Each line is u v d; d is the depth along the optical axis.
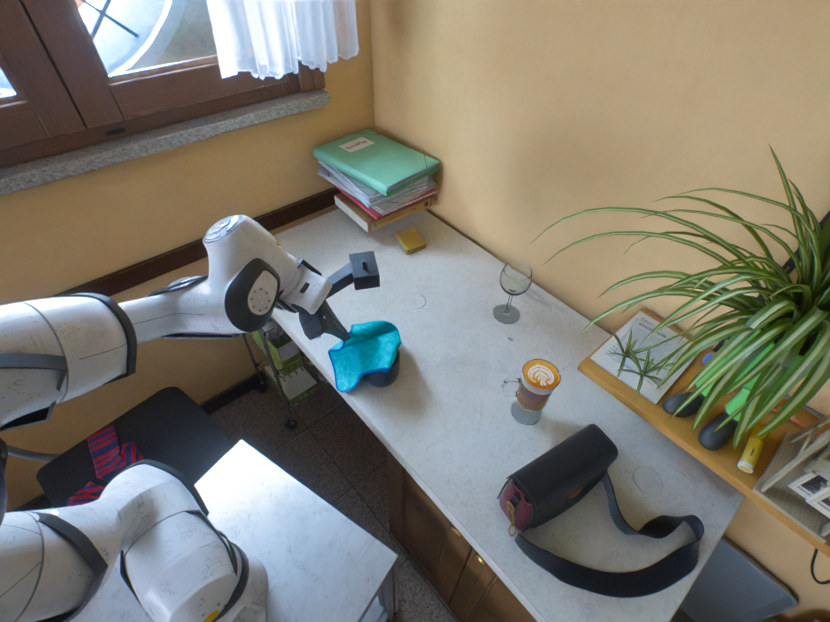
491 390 1.018
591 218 1.048
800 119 0.685
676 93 0.795
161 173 1.157
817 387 0.607
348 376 1.006
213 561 0.584
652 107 0.836
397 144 1.409
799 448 0.797
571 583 0.755
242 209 1.373
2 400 0.396
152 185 1.159
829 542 0.696
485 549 0.787
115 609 0.848
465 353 1.090
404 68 1.288
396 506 1.249
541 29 0.927
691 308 0.964
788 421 0.844
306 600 0.869
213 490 1.007
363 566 0.913
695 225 0.641
